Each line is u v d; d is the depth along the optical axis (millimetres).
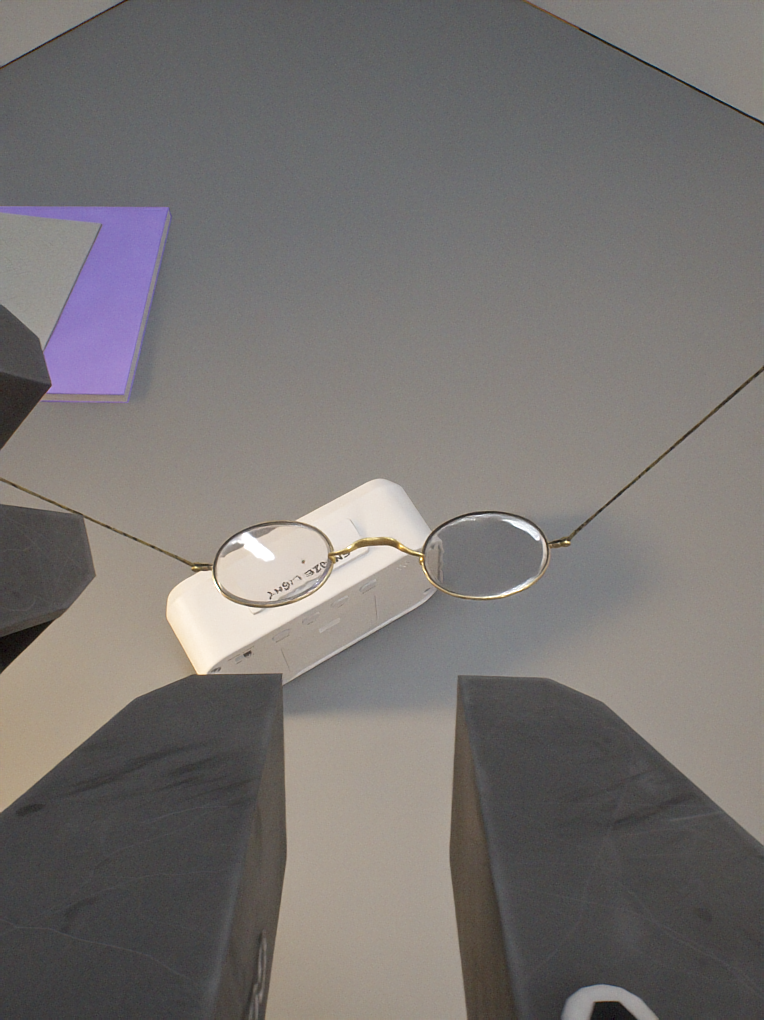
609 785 79
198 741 84
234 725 87
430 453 532
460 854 92
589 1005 53
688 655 463
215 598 407
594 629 472
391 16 753
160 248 620
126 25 761
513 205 634
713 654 463
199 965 59
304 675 465
